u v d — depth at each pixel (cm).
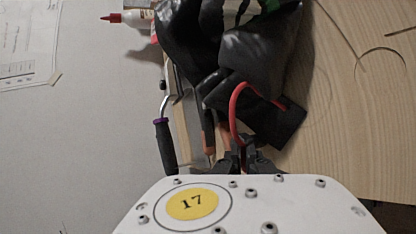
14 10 25.1
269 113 16.1
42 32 30.7
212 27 14.9
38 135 31.4
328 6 8.4
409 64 5.3
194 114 33.6
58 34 33.4
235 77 13.3
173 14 14.1
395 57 6.0
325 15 8.9
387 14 5.4
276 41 9.7
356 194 9.8
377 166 8.2
